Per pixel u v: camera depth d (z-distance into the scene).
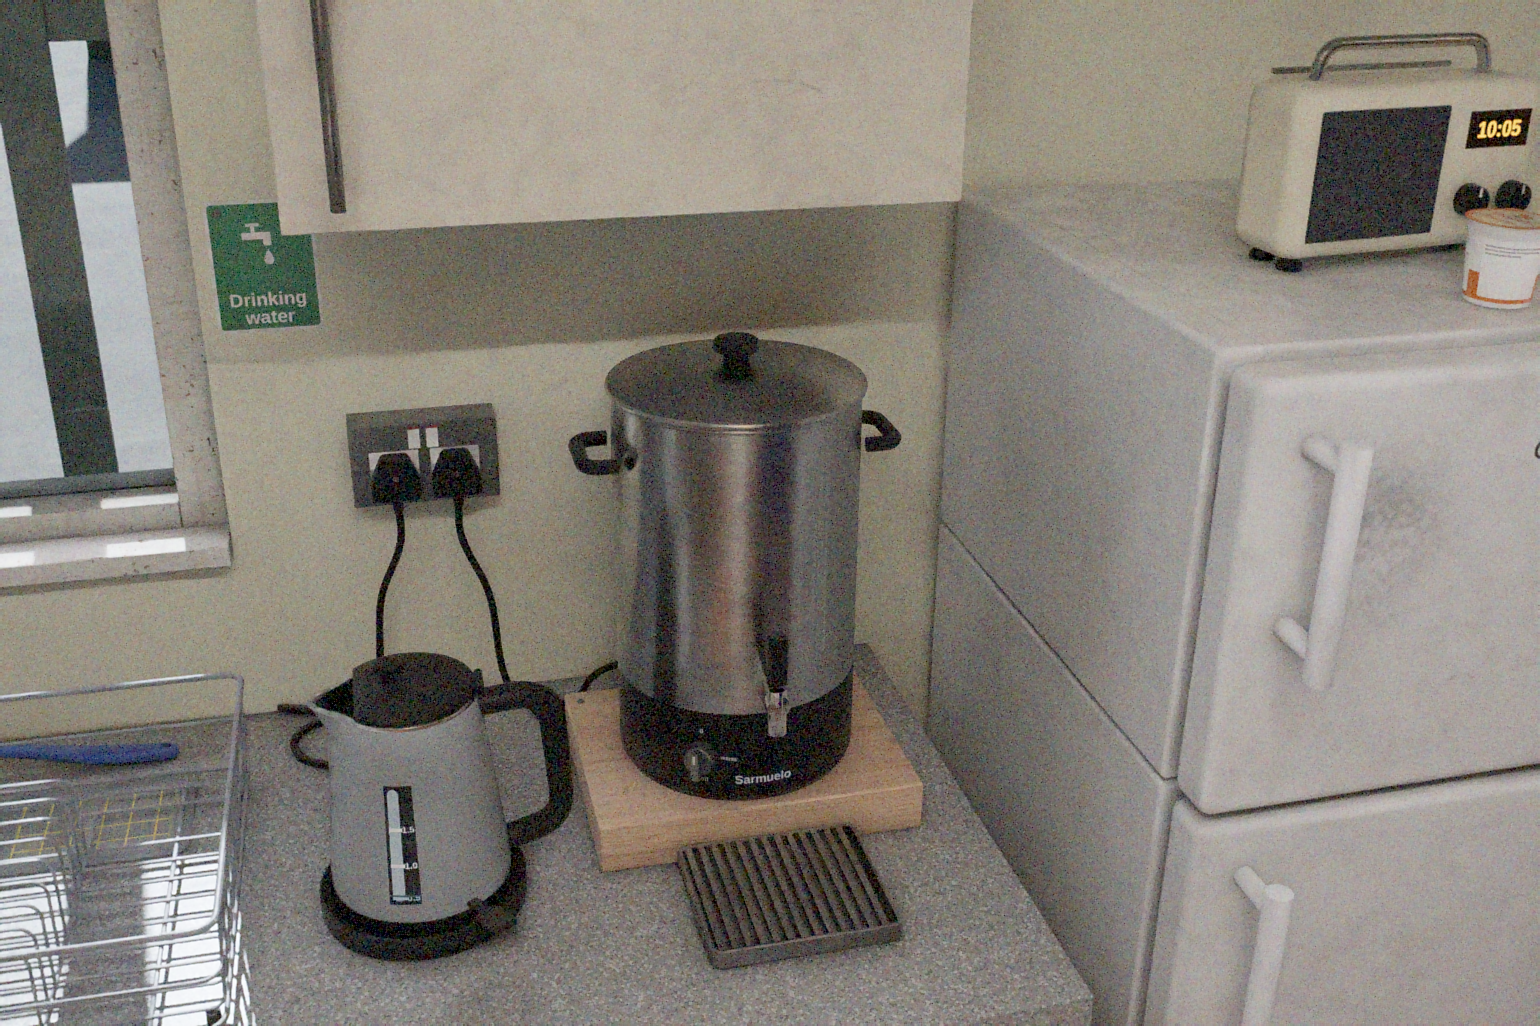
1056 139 1.650
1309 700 1.193
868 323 1.680
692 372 1.372
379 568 1.652
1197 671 1.199
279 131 1.170
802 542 1.360
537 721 1.671
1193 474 1.178
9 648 1.587
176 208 1.489
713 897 1.394
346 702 1.340
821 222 1.622
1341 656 1.184
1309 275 1.313
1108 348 1.298
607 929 1.359
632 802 1.449
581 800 1.537
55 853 1.444
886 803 1.479
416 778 1.276
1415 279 1.306
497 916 1.310
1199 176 1.708
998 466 1.560
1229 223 1.481
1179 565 1.213
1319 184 1.277
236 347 1.525
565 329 1.600
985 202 1.551
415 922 1.314
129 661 1.624
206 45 1.412
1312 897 1.278
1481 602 1.198
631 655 1.445
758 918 1.368
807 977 1.305
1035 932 1.359
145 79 1.438
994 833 1.664
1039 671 1.505
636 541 1.386
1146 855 1.313
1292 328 1.175
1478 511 1.162
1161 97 1.660
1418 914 1.318
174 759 1.596
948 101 1.289
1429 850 1.291
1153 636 1.266
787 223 1.613
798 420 1.308
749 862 1.416
